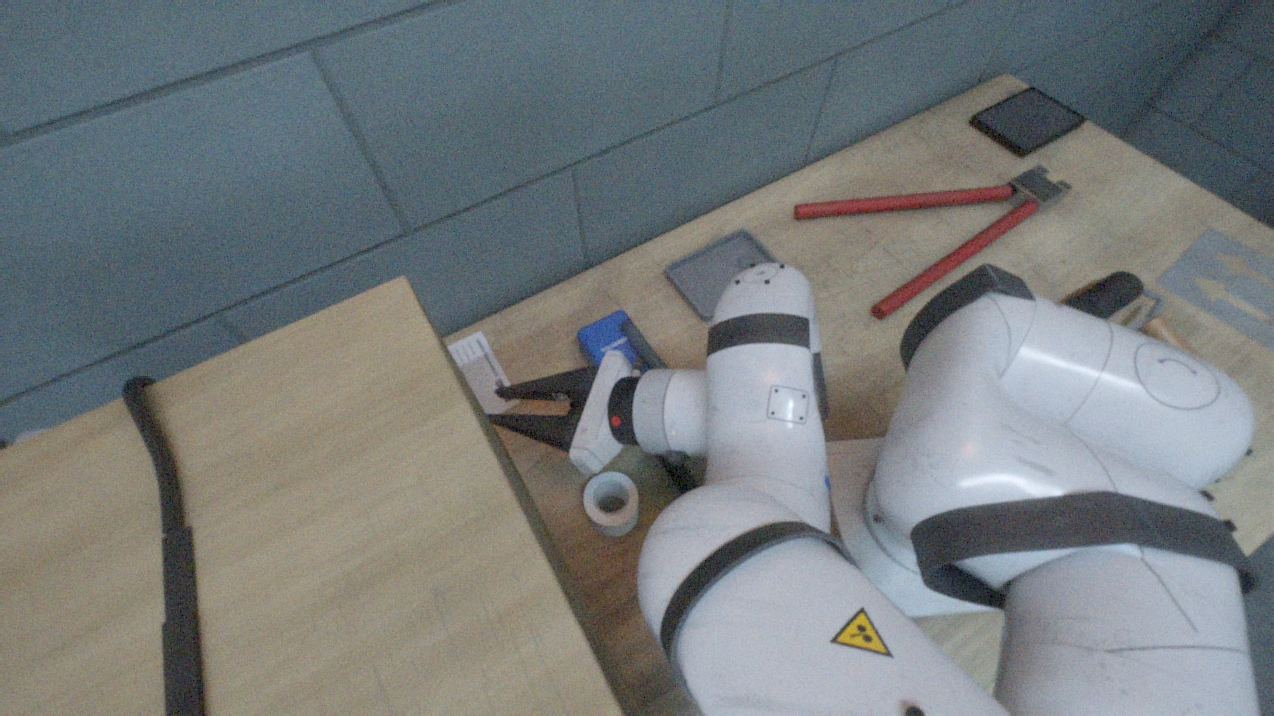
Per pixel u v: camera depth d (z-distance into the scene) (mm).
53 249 417
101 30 341
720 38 598
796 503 322
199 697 215
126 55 356
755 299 411
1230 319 702
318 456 269
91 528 254
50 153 373
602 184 671
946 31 805
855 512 580
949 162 870
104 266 445
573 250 735
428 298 661
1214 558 232
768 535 222
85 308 461
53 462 272
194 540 250
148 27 351
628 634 537
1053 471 256
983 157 873
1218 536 242
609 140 624
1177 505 249
